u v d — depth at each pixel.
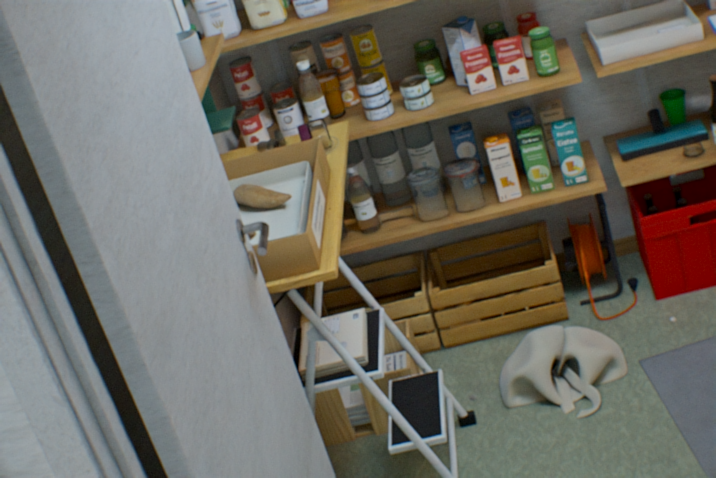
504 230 4.257
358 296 4.321
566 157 3.804
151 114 2.222
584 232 4.059
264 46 4.003
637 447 3.367
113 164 1.921
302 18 3.652
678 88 3.992
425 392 3.468
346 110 3.918
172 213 2.191
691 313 3.853
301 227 2.881
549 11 3.933
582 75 4.019
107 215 1.827
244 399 2.350
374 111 3.754
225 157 3.653
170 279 2.069
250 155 3.343
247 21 3.789
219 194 2.598
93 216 1.763
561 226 4.246
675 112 3.959
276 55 4.002
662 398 3.523
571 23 3.947
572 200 4.205
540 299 3.977
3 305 1.605
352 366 3.124
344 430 3.751
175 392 1.929
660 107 4.058
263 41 3.619
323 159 3.284
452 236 4.271
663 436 3.376
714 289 3.932
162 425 1.871
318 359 3.266
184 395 1.973
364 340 3.290
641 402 3.536
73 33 1.886
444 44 3.987
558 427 3.545
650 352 3.736
